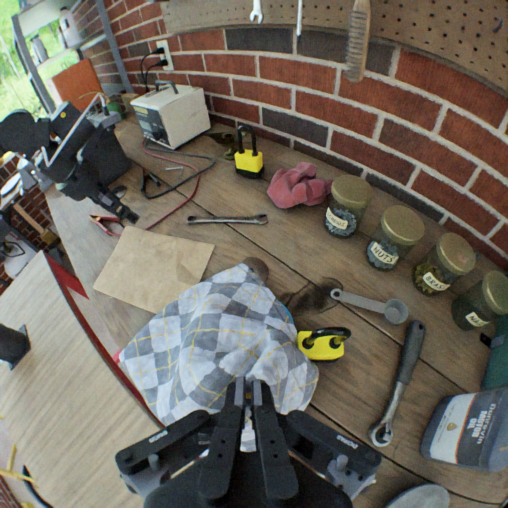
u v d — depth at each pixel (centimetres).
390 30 22.2
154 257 42.8
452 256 26.3
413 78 27.1
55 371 34.0
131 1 46.9
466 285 33.3
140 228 47.8
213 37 46.1
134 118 86.0
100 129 31.3
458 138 28.0
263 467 7.2
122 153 56.8
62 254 159.7
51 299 43.3
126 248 44.7
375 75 31.7
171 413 23.1
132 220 41.8
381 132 39.0
